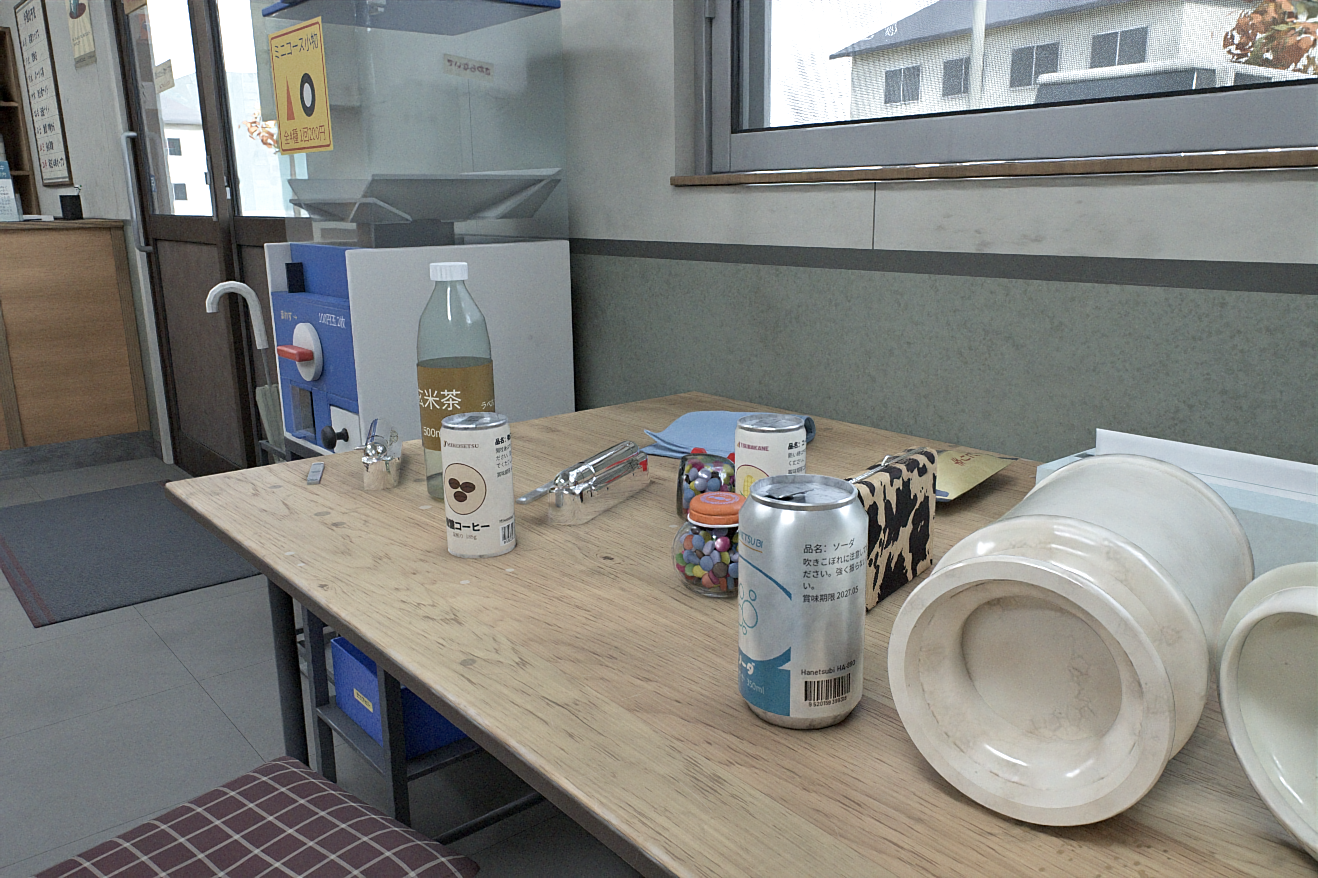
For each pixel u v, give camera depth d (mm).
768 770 487
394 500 931
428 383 893
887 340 1172
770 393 1333
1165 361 933
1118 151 982
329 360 1432
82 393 3883
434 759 1559
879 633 635
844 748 505
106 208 4037
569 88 1567
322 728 1738
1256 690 441
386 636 642
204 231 3213
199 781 1789
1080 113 1004
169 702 2071
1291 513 698
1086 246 973
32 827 1670
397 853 813
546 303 1530
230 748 1893
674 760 496
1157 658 393
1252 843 430
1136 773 405
